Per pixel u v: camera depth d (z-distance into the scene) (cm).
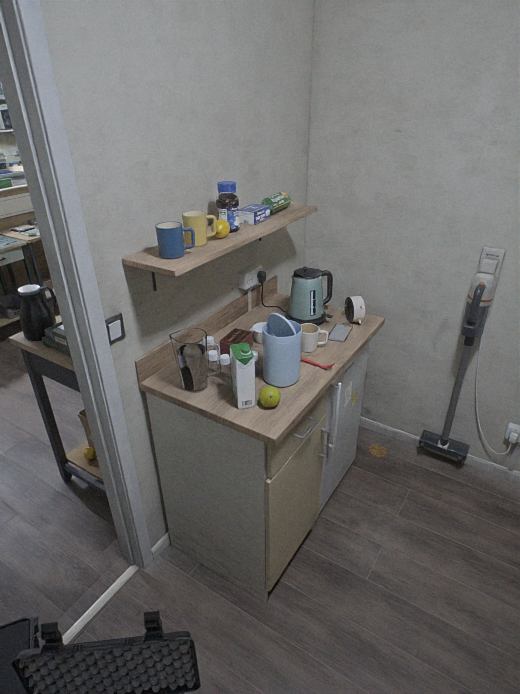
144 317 156.1
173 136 145.5
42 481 240.0
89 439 238.0
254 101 175.4
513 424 222.0
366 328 194.4
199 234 147.0
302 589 186.4
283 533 171.5
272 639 169.8
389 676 158.6
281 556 176.7
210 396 153.7
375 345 246.3
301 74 197.8
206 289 181.3
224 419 143.8
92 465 230.0
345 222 225.5
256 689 155.8
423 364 235.6
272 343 148.8
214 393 155.2
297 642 168.7
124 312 147.8
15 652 157.2
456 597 182.4
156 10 127.8
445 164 190.5
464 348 208.8
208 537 183.6
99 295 135.8
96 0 112.6
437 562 195.8
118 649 129.3
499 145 177.4
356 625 173.7
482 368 219.4
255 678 158.7
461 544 203.3
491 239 193.1
